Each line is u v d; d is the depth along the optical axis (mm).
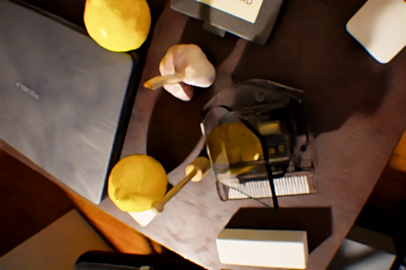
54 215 1778
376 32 259
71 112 404
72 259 1476
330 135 316
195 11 312
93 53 365
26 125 446
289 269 377
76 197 1656
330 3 281
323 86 305
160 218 429
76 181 437
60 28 373
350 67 290
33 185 1775
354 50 285
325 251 353
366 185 315
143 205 344
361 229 960
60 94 403
